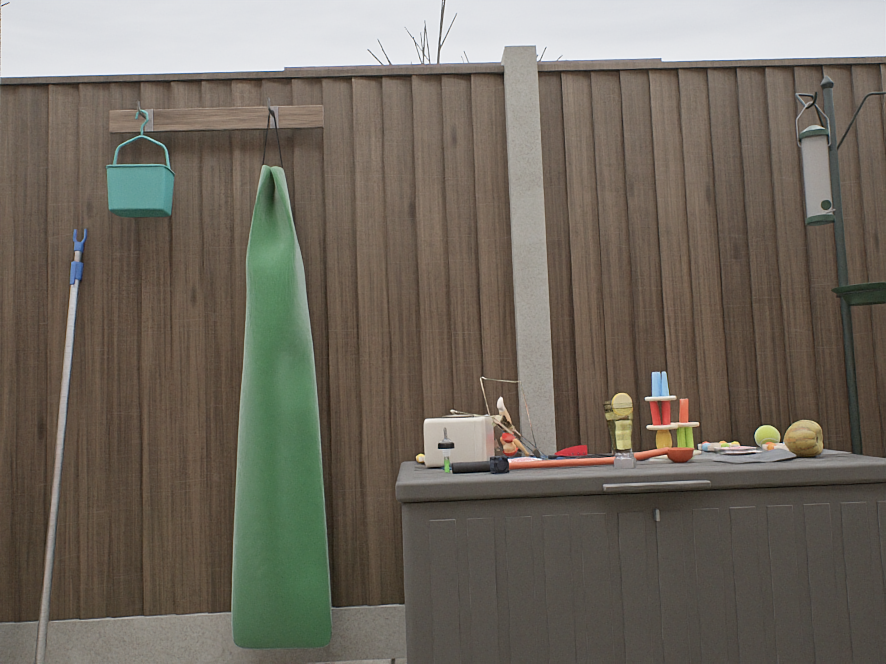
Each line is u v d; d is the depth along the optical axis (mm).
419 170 2401
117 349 2328
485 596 1705
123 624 2252
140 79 2393
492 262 2388
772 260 2418
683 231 2420
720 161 2432
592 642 1703
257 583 2161
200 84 2415
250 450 2166
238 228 2370
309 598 2167
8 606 2263
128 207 2207
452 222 2392
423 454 2338
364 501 2308
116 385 2319
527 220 2364
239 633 2184
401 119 2420
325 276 2375
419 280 2370
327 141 2400
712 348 2385
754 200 2426
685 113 2441
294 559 2173
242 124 2352
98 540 2283
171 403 2328
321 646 2167
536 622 1706
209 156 2387
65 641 2244
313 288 2365
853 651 1718
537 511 1727
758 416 2376
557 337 2374
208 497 2297
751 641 1713
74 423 2313
